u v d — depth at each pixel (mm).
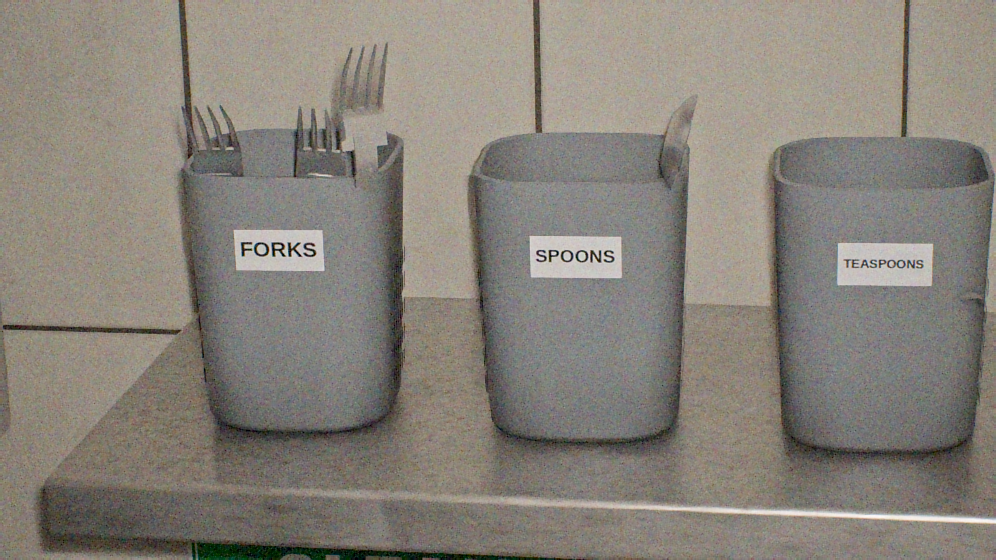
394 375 1201
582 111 1358
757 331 1324
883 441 1137
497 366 1166
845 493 1100
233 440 1183
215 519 1132
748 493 1103
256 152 1240
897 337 1120
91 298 1438
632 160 1214
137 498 1136
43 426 1468
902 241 1105
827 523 1085
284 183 1143
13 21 1396
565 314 1142
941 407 1132
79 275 1435
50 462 1474
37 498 1483
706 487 1111
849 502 1090
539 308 1142
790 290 1131
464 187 1382
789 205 1117
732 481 1117
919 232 1103
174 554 1479
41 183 1422
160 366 1292
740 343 1305
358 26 1364
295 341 1169
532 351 1151
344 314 1164
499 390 1170
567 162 1218
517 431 1169
